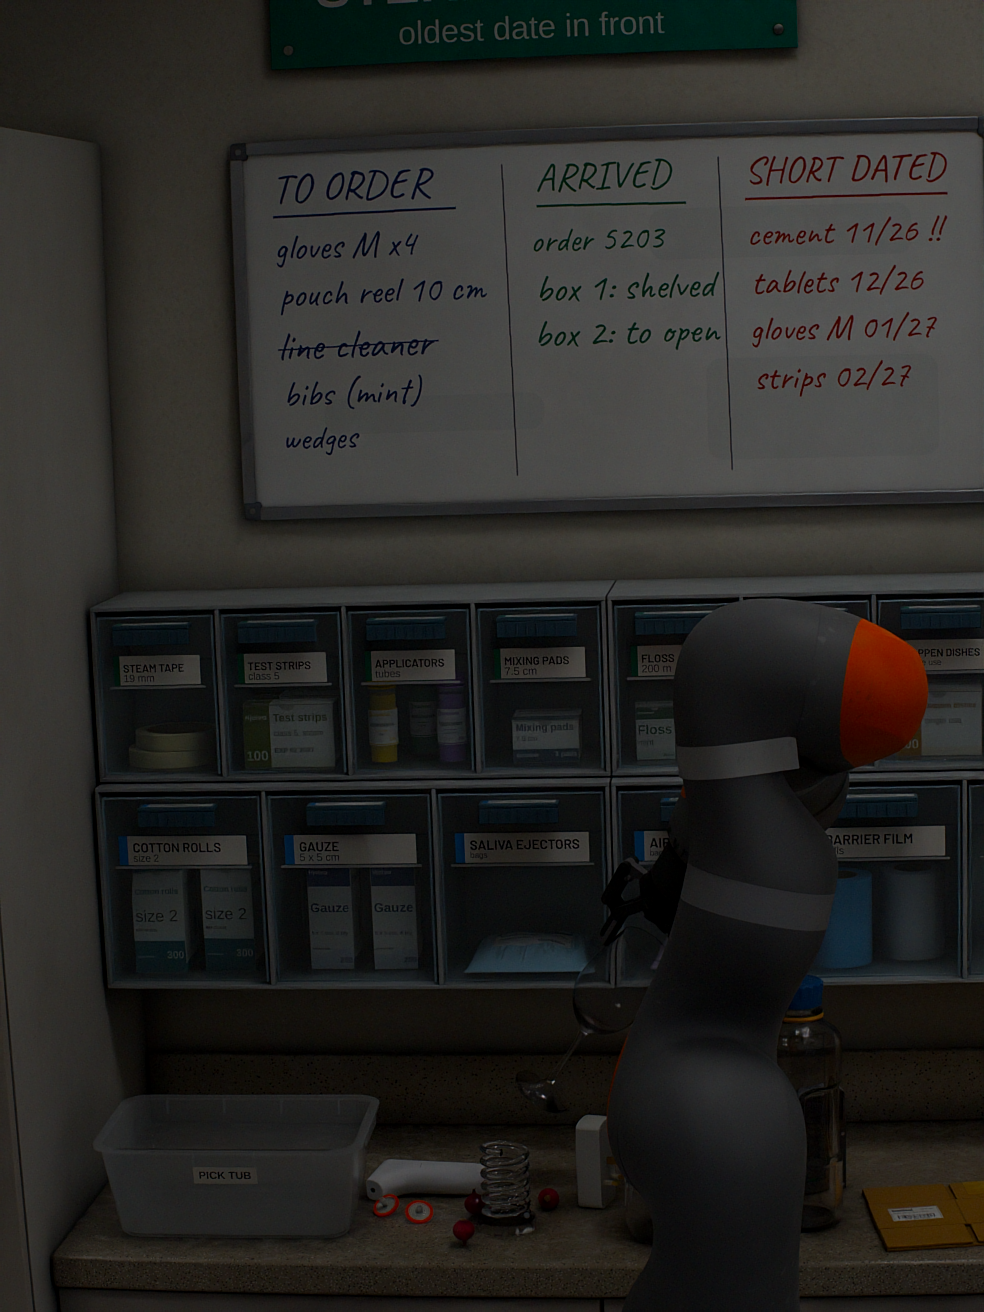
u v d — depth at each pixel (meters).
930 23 3.041
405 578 3.204
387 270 3.143
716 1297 2.357
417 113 3.122
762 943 2.354
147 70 3.150
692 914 2.382
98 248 3.161
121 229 3.181
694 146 3.082
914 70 3.051
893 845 2.993
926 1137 3.147
